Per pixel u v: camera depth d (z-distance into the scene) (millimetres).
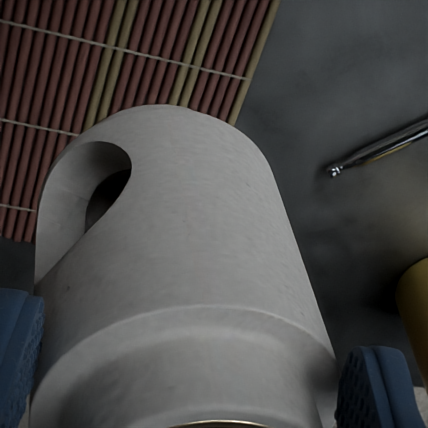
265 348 193
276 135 481
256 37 443
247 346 190
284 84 462
